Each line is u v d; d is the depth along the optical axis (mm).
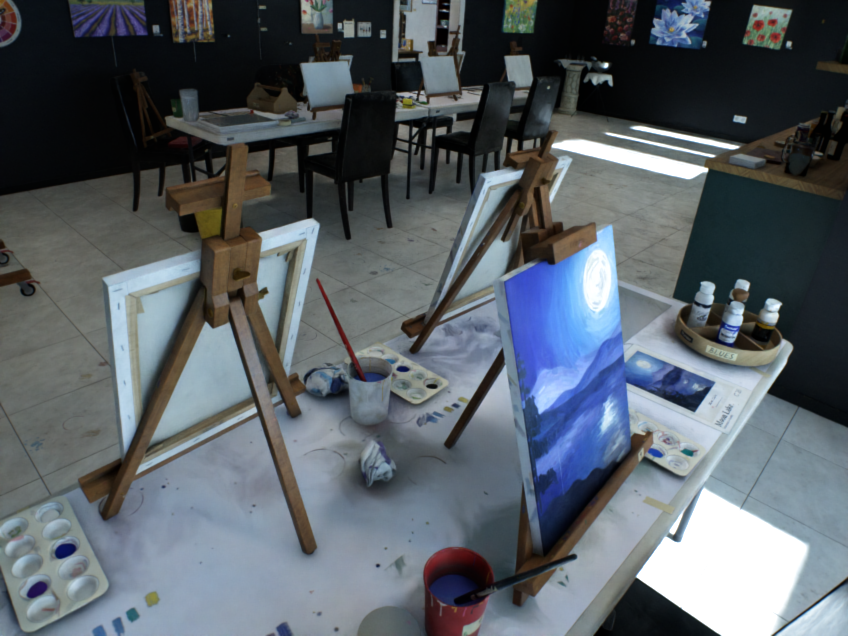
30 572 792
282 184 5031
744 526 1884
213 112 3969
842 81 7029
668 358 1408
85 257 3499
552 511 801
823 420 2420
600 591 827
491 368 935
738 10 7589
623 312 1611
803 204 2424
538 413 756
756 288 2673
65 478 1914
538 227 800
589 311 846
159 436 906
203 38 5152
